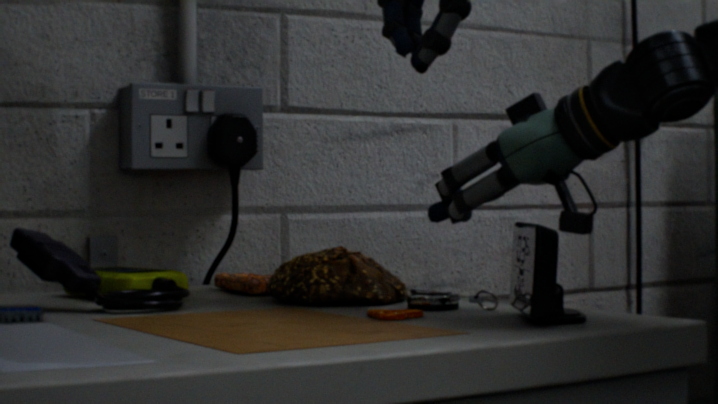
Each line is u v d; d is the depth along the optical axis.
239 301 0.988
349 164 1.330
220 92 1.200
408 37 0.990
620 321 0.783
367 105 1.343
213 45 1.244
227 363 0.608
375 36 1.349
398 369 0.644
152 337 0.727
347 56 1.329
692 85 0.906
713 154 1.641
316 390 0.618
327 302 0.971
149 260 1.207
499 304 0.930
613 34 1.542
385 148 1.354
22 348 0.663
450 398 0.663
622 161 1.547
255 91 1.220
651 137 1.576
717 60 0.913
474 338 0.705
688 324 0.763
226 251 1.202
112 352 0.648
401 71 1.367
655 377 0.763
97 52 1.178
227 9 1.256
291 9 1.294
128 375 0.566
